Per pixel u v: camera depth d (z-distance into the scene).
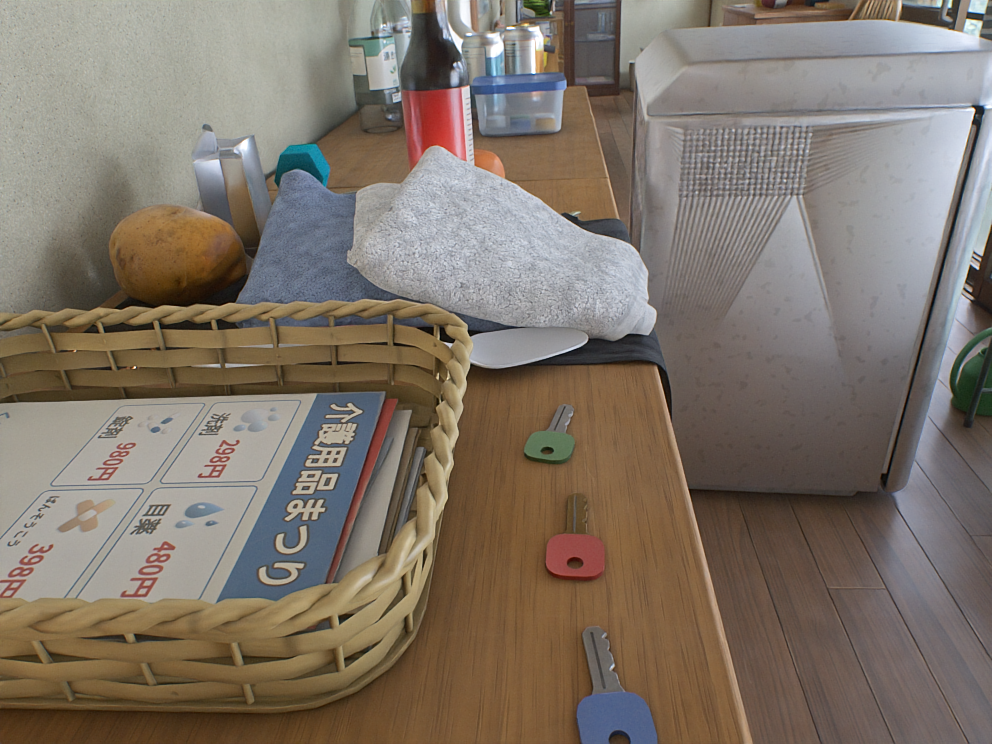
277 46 1.047
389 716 0.252
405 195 0.493
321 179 0.818
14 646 0.242
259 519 0.315
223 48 0.877
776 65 1.275
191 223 0.536
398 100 1.176
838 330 1.485
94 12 0.631
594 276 0.491
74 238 0.602
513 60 1.269
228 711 0.253
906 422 1.566
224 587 0.279
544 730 0.244
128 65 0.681
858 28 1.648
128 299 0.607
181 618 0.217
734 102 1.314
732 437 1.647
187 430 0.382
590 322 0.478
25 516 0.326
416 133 0.677
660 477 0.360
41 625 0.221
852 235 1.387
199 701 0.254
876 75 1.260
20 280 0.541
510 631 0.282
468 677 0.265
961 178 1.325
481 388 0.446
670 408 0.479
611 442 0.388
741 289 1.471
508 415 0.418
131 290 0.556
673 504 0.342
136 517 0.321
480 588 0.302
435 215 0.493
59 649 0.241
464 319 0.492
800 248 1.413
